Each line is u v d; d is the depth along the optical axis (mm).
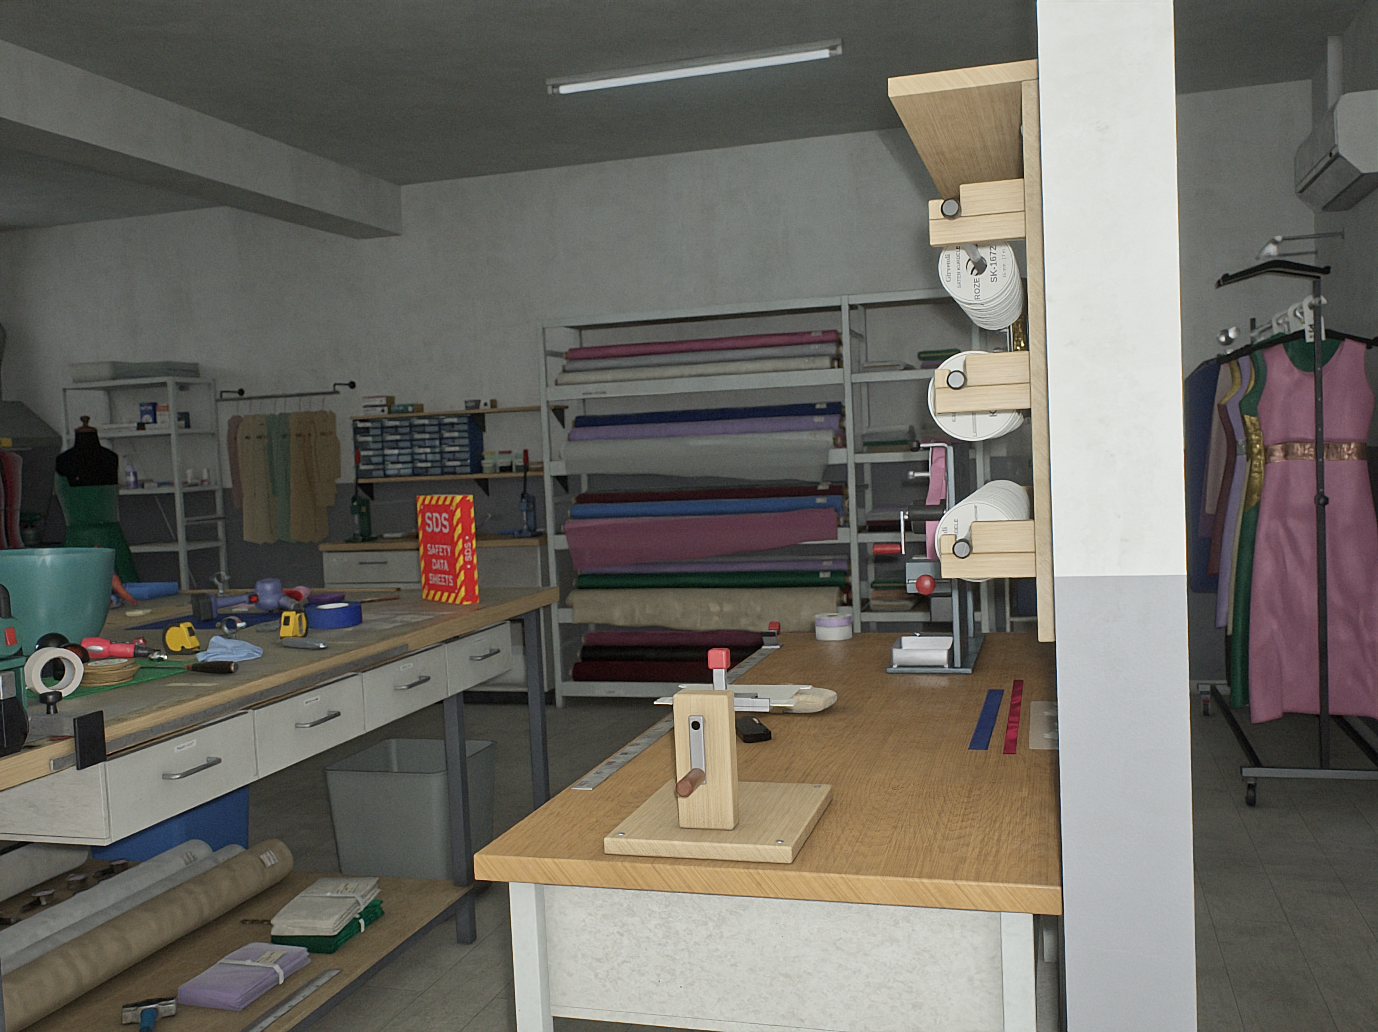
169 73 4904
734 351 6152
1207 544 5430
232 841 4001
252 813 4749
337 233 6965
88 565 2905
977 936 1212
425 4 4287
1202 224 5926
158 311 7619
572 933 1335
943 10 4589
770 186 6500
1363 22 4757
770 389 6573
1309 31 5038
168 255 7572
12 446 7387
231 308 7472
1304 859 3731
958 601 2176
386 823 3546
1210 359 5415
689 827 1307
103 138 4897
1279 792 4413
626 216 6733
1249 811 4214
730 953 1286
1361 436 4152
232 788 2401
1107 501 995
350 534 7347
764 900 1272
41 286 7853
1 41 4436
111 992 2786
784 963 1270
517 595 3712
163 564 7736
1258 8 4728
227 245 7450
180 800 2261
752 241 6546
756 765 1623
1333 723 5371
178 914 3023
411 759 3923
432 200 7050
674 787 1470
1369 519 4173
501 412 7004
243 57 4754
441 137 6074
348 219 6579
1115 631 1000
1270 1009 2792
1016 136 1359
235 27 4426
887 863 1227
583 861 1278
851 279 6414
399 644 2963
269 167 5925
